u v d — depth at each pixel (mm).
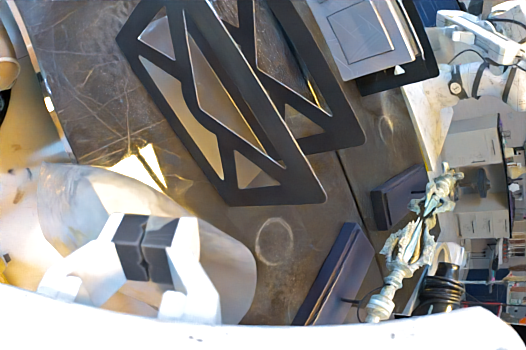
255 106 185
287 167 204
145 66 240
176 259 84
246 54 252
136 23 194
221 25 158
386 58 277
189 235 94
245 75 173
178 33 179
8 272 724
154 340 53
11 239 747
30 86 816
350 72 311
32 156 825
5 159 753
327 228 379
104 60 217
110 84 221
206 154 275
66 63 195
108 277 88
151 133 244
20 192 787
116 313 58
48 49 183
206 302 72
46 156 862
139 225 96
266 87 264
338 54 308
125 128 229
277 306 316
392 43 269
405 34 258
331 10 285
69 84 197
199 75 276
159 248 89
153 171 243
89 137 209
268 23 344
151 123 245
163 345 53
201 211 269
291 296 331
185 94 216
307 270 350
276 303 316
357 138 245
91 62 210
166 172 251
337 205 396
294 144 187
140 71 229
